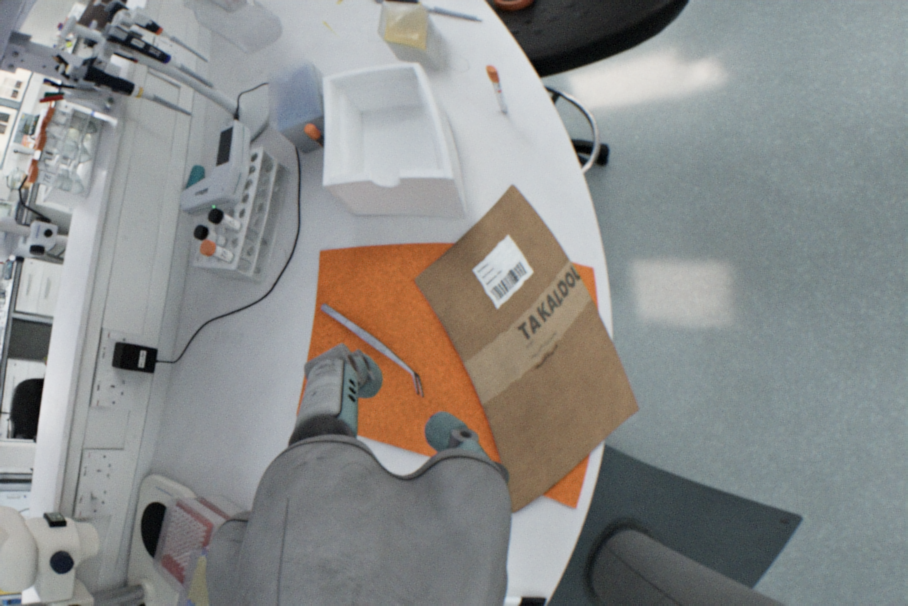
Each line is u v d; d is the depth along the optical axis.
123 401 0.645
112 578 0.734
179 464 0.636
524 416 0.147
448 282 0.231
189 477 0.605
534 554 0.096
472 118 0.121
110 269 0.593
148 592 0.601
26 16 0.421
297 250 0.426
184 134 0.602
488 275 0.182
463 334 0.219
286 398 0.437
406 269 0.280
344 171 0.288
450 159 0.151
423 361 0.266
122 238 0.592
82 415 0.622
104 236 0.575
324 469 0.074
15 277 2.841
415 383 0.257
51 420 0.644
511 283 0.154
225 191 0.423
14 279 2.841
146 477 0.681
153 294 0.641
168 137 0.589
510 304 0.160
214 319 0.580
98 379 0.613
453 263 0.221
